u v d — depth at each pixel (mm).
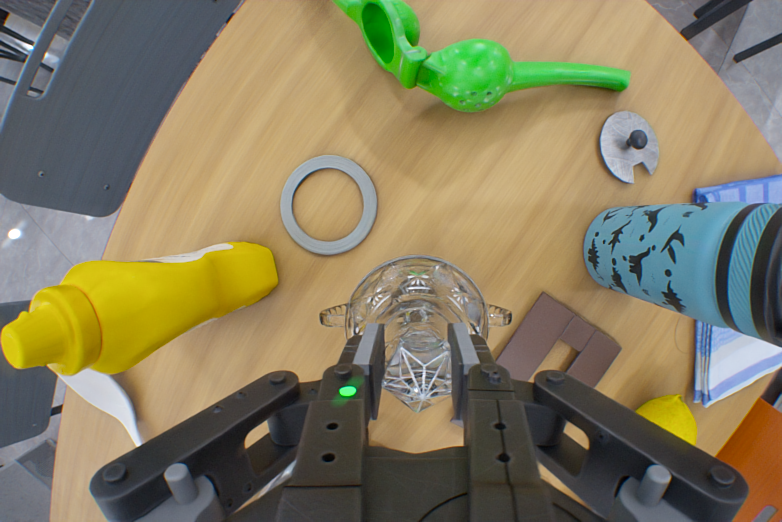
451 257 264
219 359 280
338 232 262
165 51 297
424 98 246
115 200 358
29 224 1015
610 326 270
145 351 128
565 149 249
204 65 241
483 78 190
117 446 302
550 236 260
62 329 96
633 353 274
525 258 263
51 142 241
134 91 296
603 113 244
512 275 265
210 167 255
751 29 847
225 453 64
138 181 257
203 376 283
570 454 79
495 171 253
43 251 1032
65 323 97
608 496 60
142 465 50
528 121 247
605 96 241
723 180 248
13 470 891
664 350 274
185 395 287
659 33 229
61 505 330
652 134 239
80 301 104
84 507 326
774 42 679
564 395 77
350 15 213
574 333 262
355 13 210
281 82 244
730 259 115
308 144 252
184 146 252
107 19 217
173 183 257
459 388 100
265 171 255
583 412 69
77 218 1010
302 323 273
